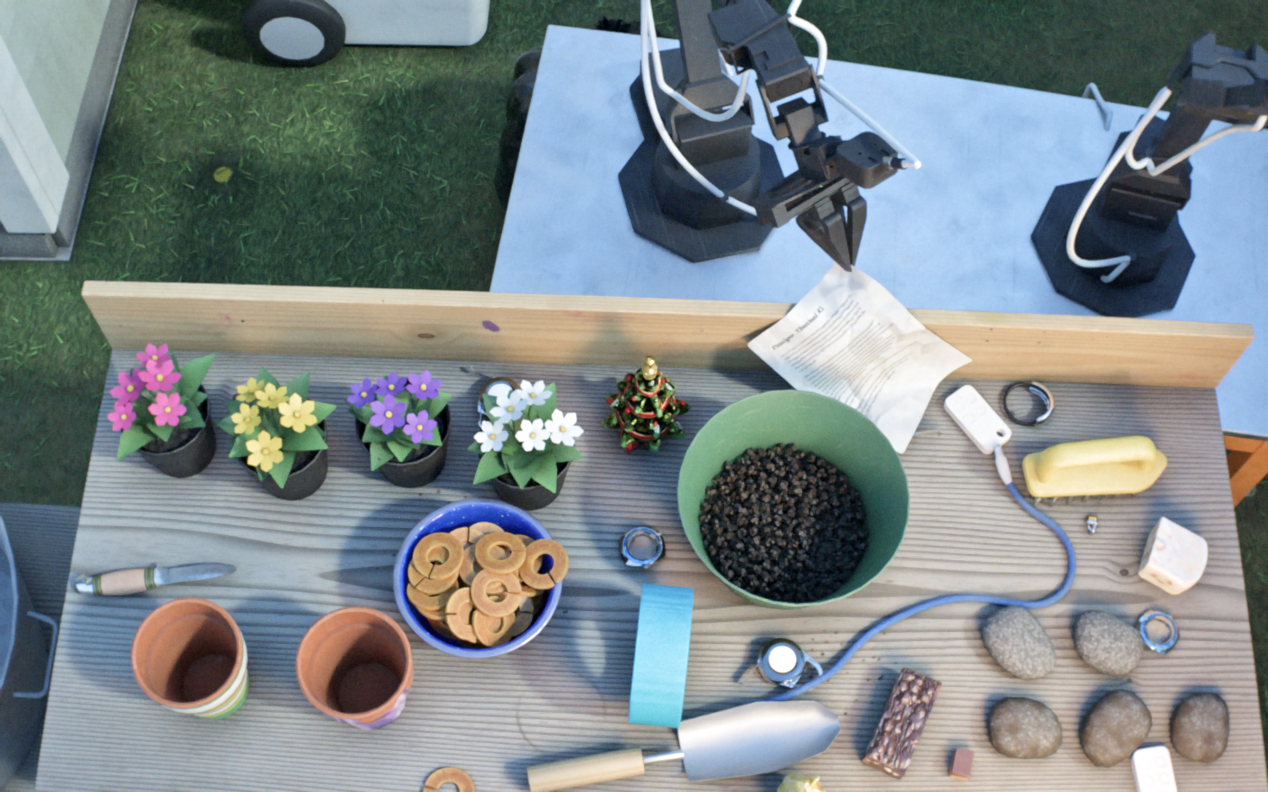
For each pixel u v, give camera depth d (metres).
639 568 1.522
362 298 1.520
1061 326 1.525
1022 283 1.821
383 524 1.537
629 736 1.443
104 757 1.415
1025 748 1.419
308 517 1.538
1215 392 1.630
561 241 1.831
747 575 1.517
